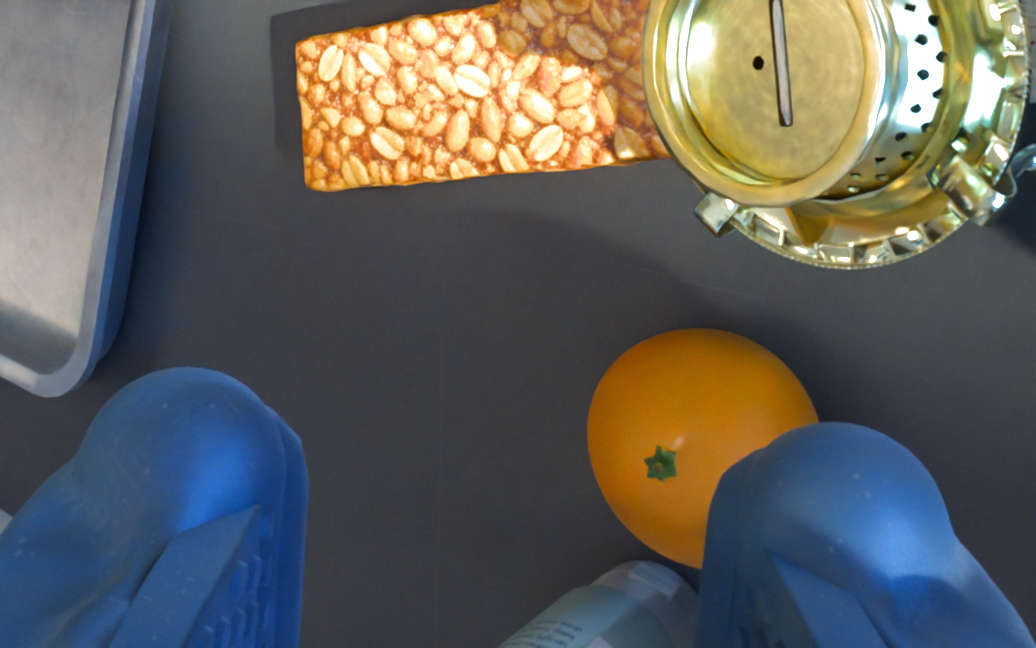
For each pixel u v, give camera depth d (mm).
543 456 324
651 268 310
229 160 385
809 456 108
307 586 363
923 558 104
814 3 237
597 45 304
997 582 266
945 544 106
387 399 350
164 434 106
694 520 250
